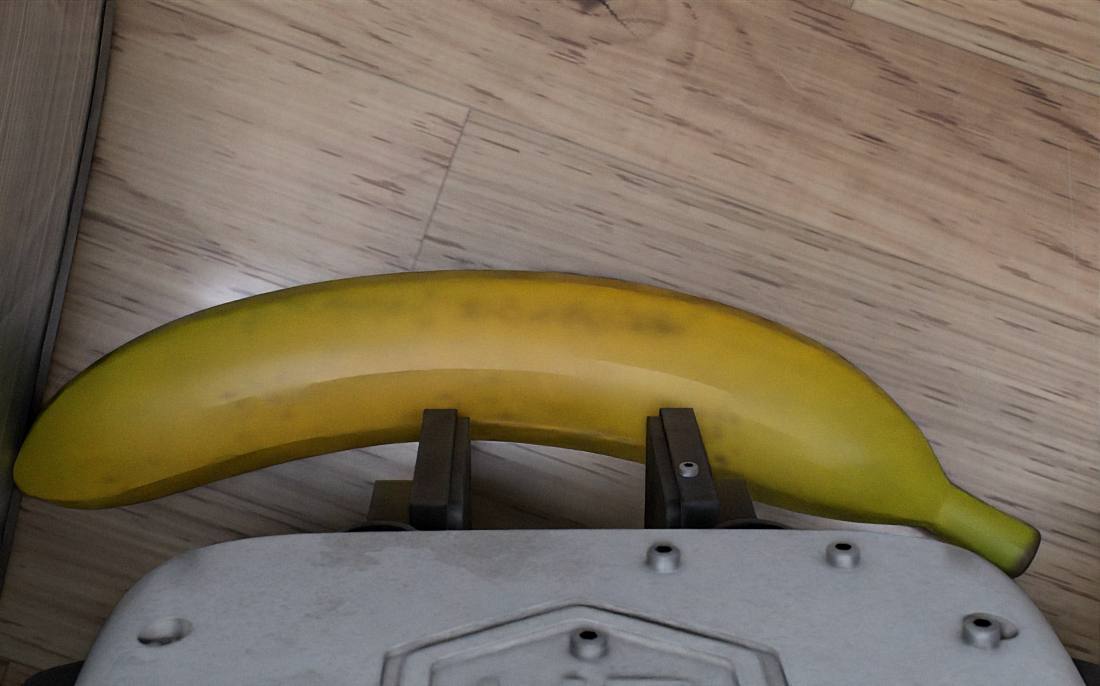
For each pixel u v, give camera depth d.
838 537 0.186
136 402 0.282
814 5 0.318
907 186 0.318
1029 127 0.319
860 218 0.317
